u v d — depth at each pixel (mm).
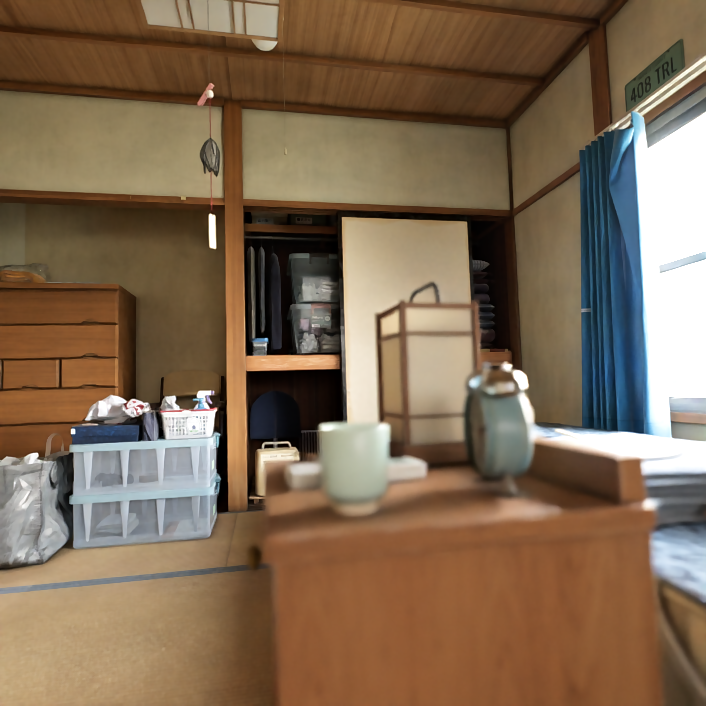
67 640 1440
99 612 1619
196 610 1613
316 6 2354
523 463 536
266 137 3129
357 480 475
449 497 539
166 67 2761
